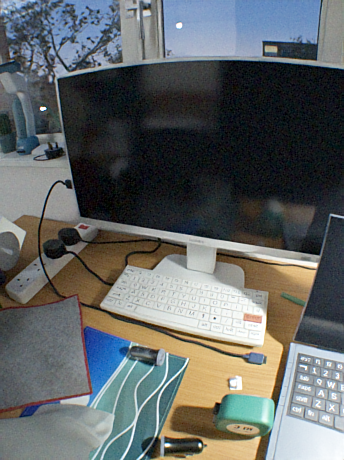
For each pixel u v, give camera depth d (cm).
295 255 40.4
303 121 30.2
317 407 26.2
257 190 37.5
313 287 33.6
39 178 76.1
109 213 50.3
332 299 32.5
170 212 45.1
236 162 36.6
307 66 26.5
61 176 72.1
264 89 30.1
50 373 33.6
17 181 81.1
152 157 41.1
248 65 29.3
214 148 36.8
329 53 47.3
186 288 47.4
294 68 27.3
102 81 37.2
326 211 34.8
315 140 30.8
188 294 46.3
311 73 26.7
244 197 38.8
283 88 29.1
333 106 27.7
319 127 29.8
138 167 42.9
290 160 33.5
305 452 22.0
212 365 35.9
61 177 72.3
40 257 51.9
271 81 29.3
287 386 29.8
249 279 52.8
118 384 33.1
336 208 34.0
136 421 28.0
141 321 44.4
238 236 42.5
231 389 31.8
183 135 37.5
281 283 50.9
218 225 42.9
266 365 34.9
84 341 39.6
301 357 33.5
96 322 44.1
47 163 69.0
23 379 32.3
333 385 28.4
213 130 35.5
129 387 32.7
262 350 37.4
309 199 35.1
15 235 58.9
